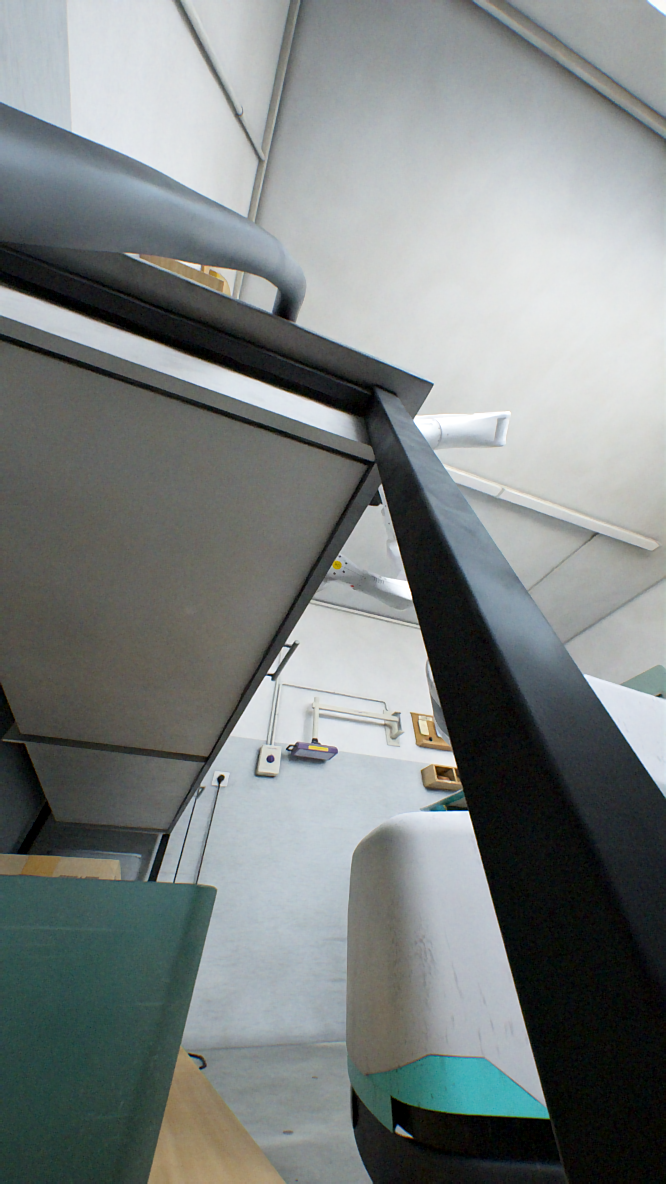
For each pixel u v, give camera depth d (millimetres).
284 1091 983
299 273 385
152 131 794
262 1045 1428
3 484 430
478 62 1401
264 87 1324
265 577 537
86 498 443
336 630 3376
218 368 414
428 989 203
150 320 406
